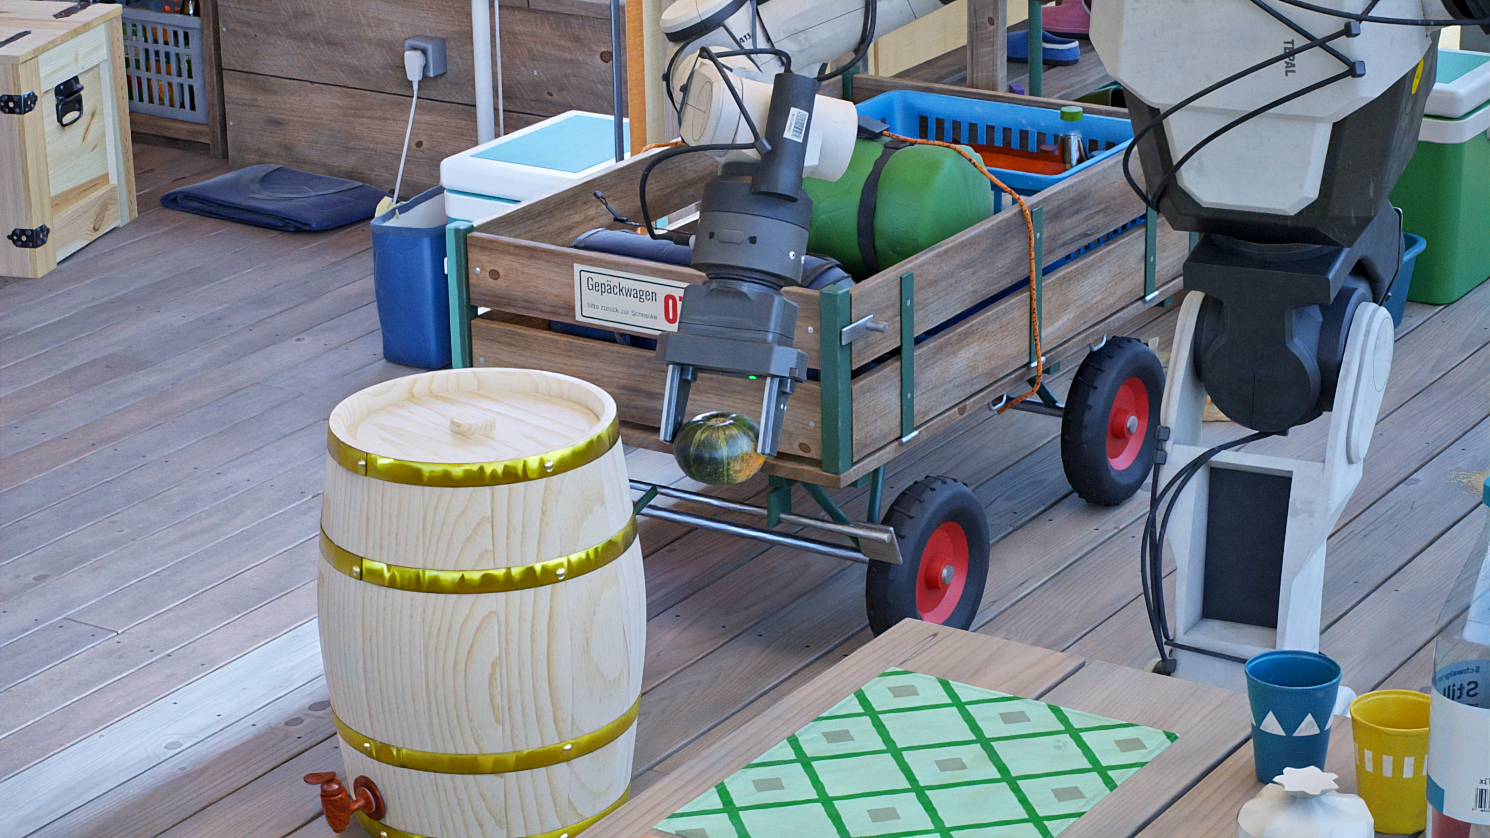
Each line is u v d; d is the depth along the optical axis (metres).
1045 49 6.015
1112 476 5.293
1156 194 2.947
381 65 7.029
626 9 5.426
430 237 5.966
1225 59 2.831
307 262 6.692
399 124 7.049
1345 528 5.258
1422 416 5.718
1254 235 2.954
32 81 6.548
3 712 4.742
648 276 4.664
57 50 6.634
